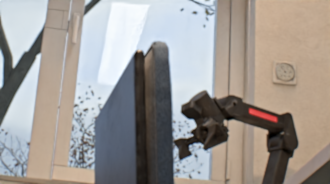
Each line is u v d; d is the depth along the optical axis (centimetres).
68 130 309.2
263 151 295.0
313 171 137.4
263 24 317.0
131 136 133.8
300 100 305.0
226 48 330.4
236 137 314.7
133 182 129.6
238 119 248.0
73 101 314.3
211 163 309.6
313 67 311.3
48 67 319.3
